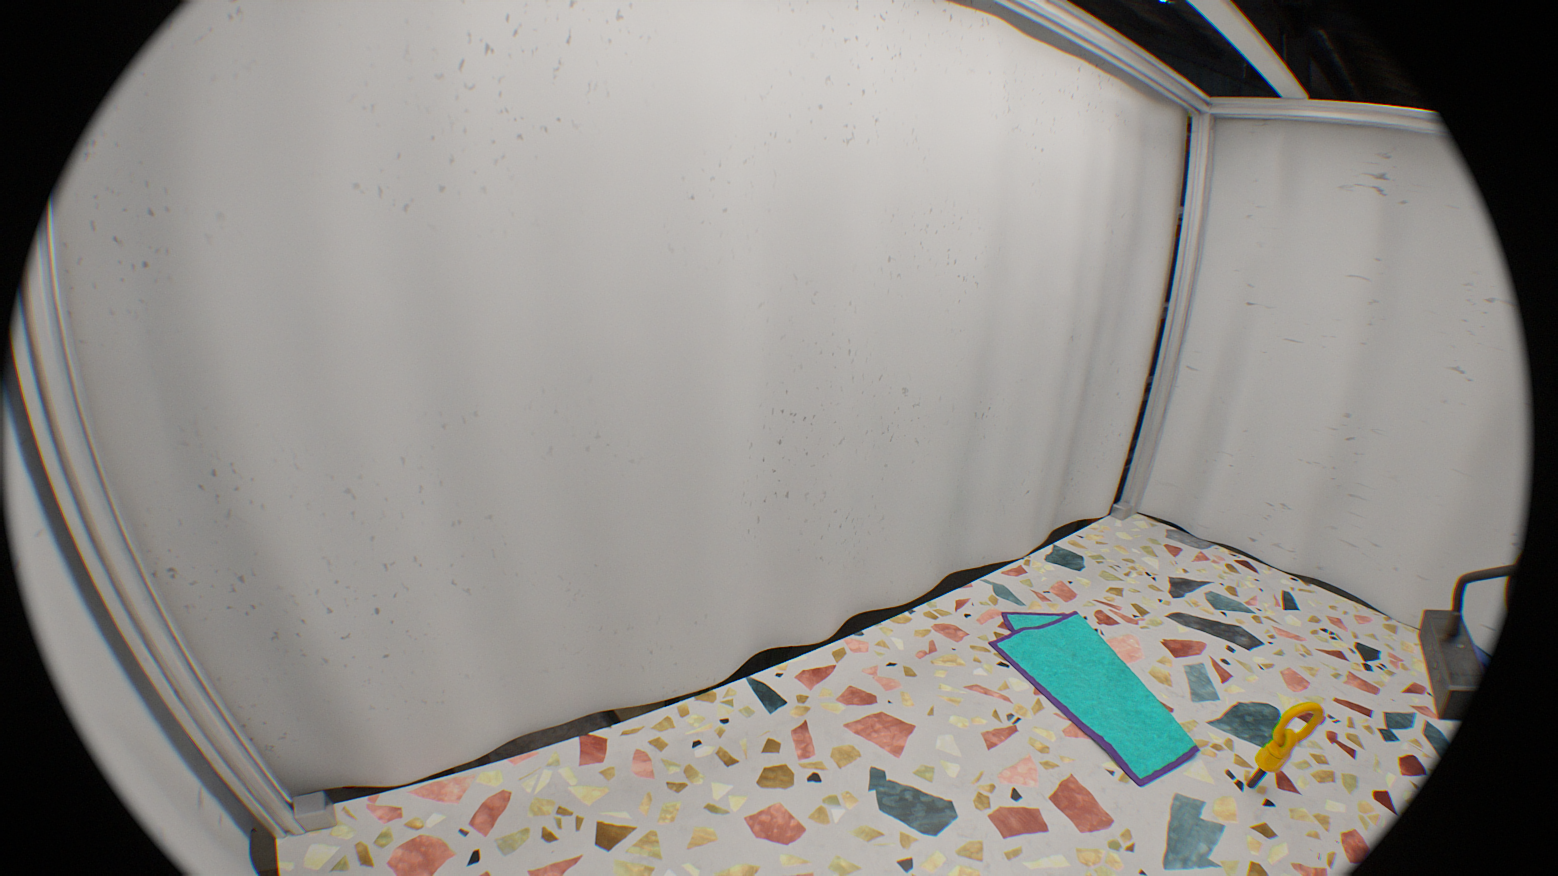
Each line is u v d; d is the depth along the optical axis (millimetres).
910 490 692
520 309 392
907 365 624
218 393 294
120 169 220
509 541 447
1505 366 478
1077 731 535
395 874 352
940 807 457
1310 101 597
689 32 371
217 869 248
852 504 642
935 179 552
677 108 391
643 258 423
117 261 238
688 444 495
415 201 328
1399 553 648
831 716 570
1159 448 982
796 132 460
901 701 591
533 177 364
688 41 374
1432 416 593
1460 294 524
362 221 314
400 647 414
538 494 449
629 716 1289
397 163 313
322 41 255
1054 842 409
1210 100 723
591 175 382
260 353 303
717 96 401
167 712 302
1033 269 679
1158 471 993
